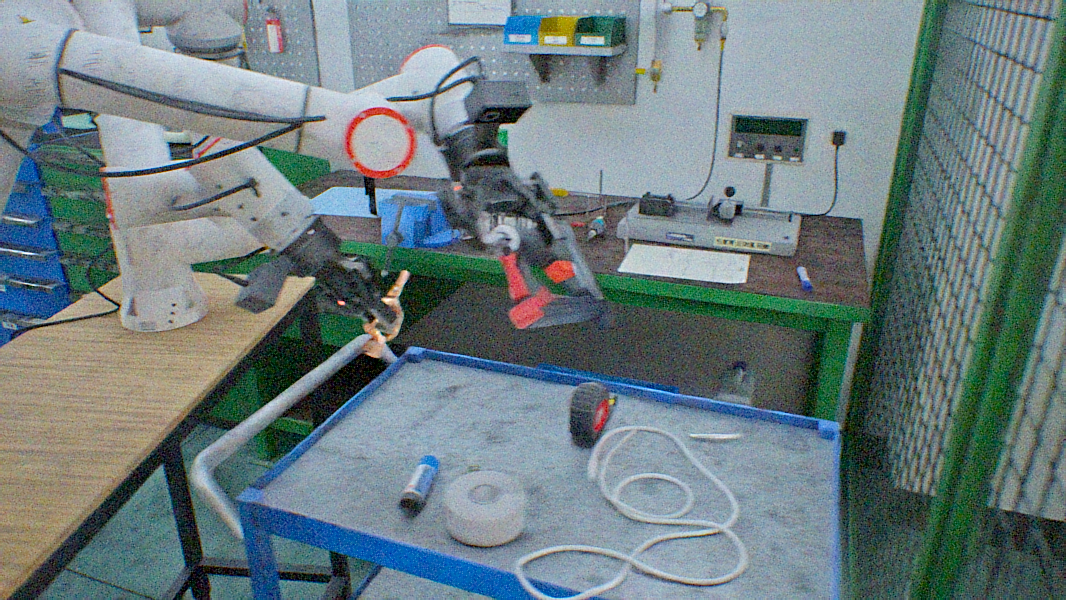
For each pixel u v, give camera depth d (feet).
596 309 3.079
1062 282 2.349
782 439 3.574
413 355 4.269
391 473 3.331
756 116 6.576
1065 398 2.205
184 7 3.799
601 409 3.581
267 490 3.221
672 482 3.270
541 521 3.036
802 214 7.432
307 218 3.125
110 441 3.396
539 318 2.590
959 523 3.069
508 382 4.080
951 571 3.158
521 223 6.459
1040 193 2.574
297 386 3.769
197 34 3.889
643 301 6.061
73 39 2.432
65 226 8.303
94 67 2.437
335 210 7.534
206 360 4.115
